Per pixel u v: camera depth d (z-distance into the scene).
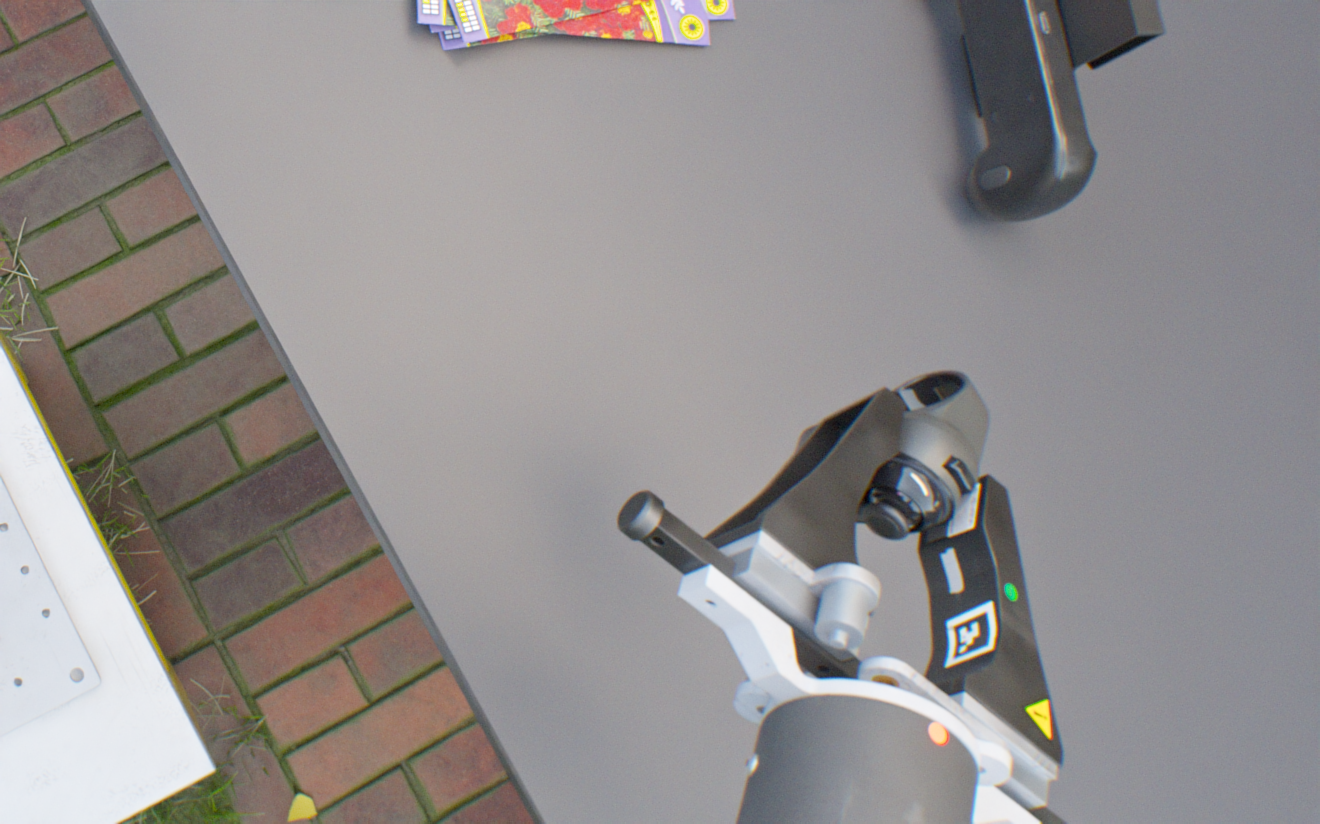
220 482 1.351
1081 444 0.575
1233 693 0.543
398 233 0.598
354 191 0.602
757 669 0.334
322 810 1.271
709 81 0.619
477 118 0.612
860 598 0.328
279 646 1.308
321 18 0.624
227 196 0.601
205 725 1.286
